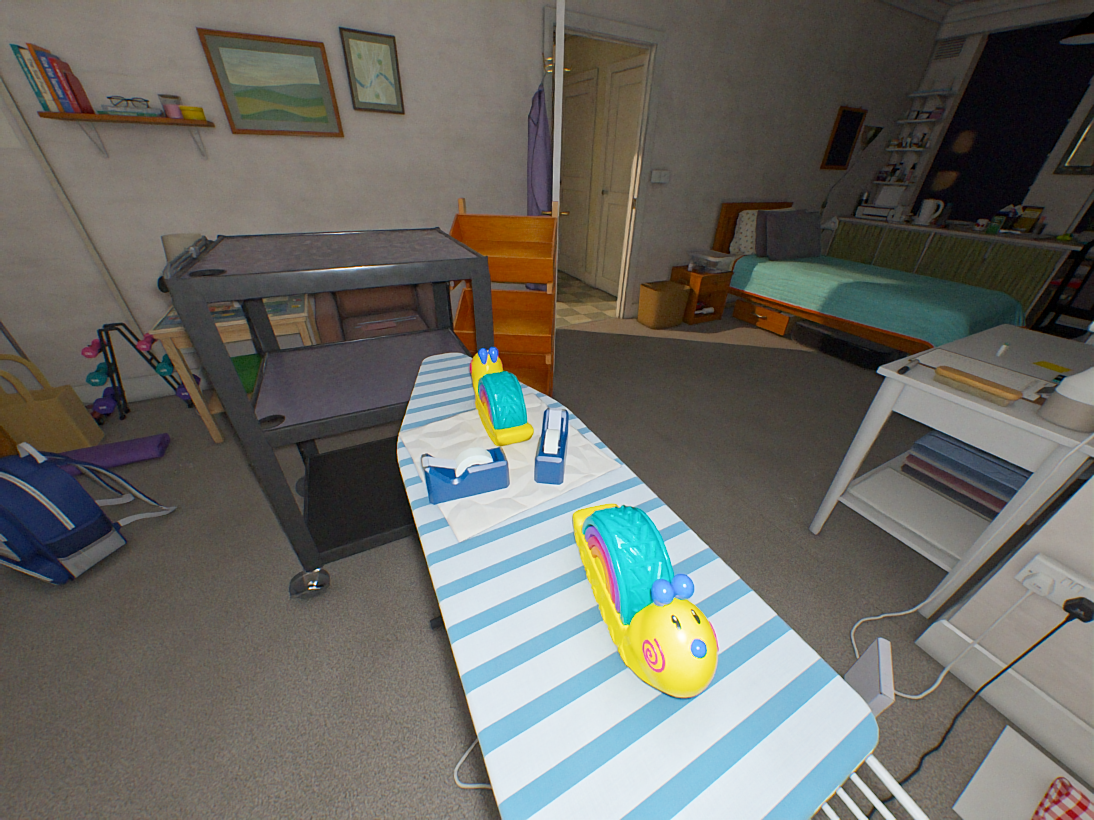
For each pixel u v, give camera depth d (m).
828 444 2.154
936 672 1.179
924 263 4.022
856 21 3.423
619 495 0.580
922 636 1.228
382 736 1.012
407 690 1.102
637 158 3.129
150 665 1.134
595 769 0.316
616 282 4.348
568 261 5.127
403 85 2.219
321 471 1.572
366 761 0.969
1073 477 1.544
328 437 2.079
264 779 0.935
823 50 3.408
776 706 0.357
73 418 1.849
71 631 1.207
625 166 3.807
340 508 1.410
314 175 2.226
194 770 0.944
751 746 0.332
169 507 1.640
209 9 1.775
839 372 2.931
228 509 1.641
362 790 0.924
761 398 2.565
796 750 0.330
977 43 3.758
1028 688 1.033
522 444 0.674
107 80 1.736
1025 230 3.681
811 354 3.203
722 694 0.364
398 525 1.352
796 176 3.976
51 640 1.183
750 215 3.599
